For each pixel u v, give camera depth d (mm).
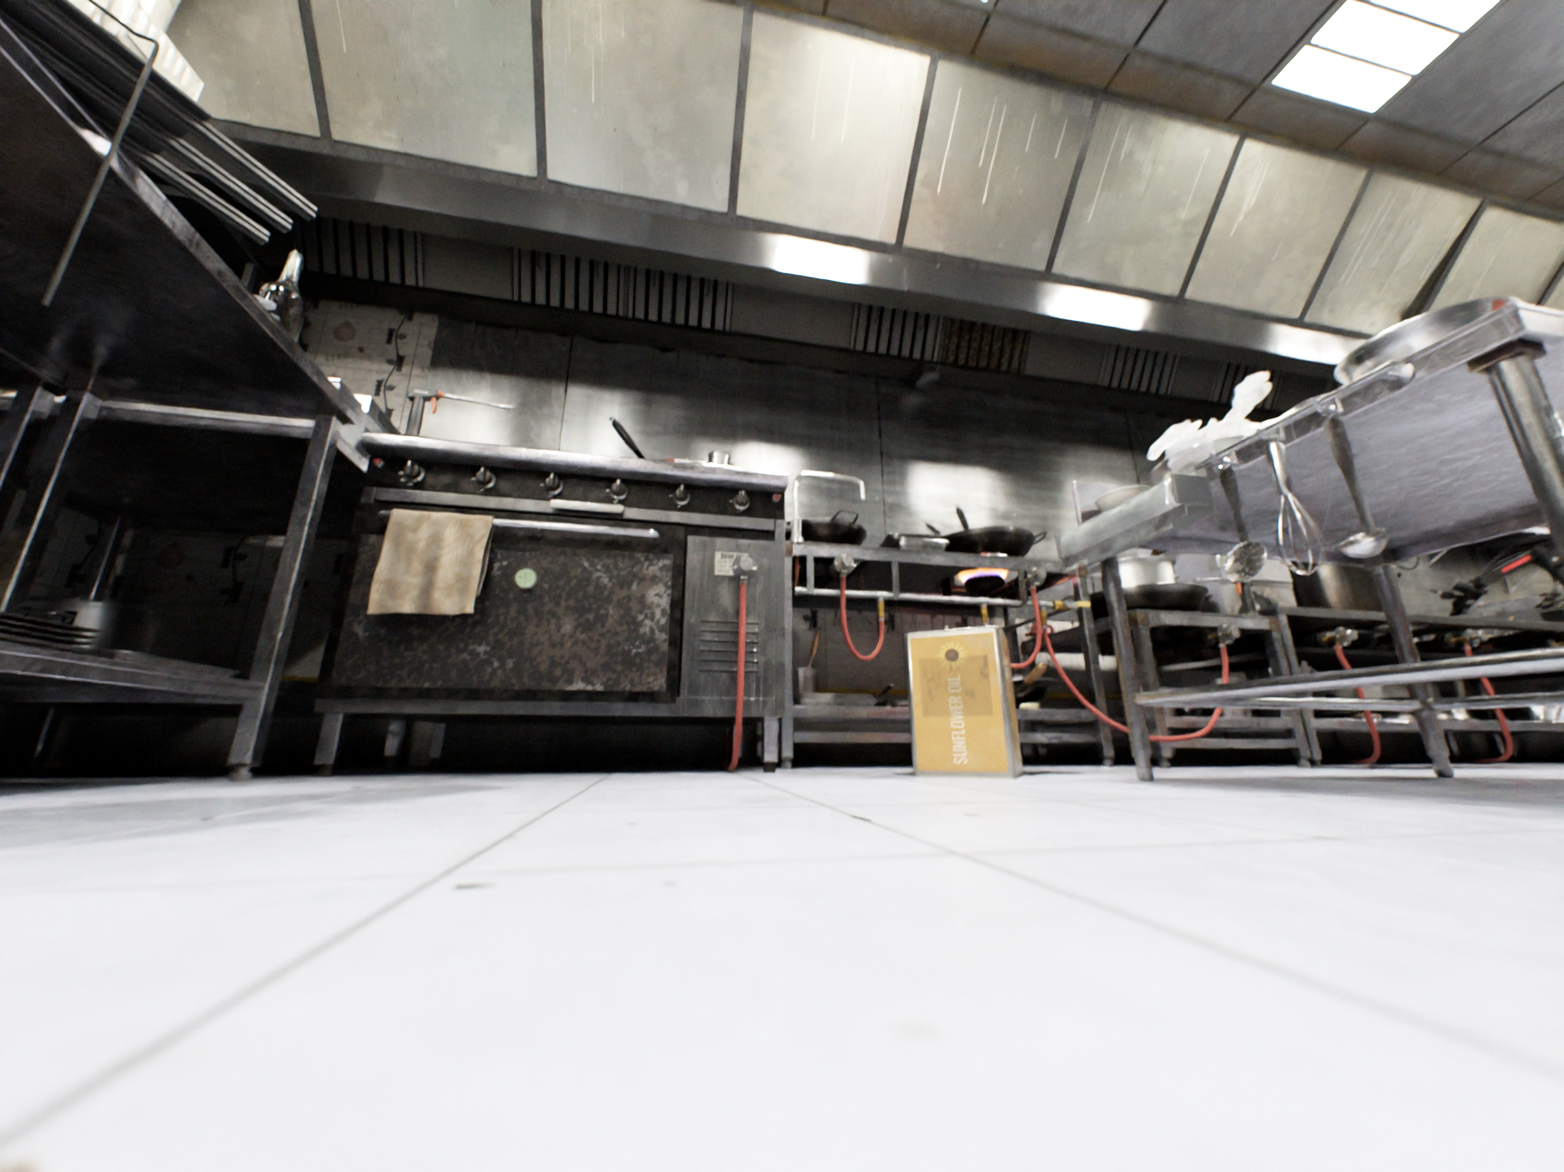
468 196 2077
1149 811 653
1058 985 179
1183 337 2659
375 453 1544
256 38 1864
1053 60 2197
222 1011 165
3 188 876
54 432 1273
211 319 1145
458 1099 121
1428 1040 146
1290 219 2621
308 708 1855
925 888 300
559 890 296
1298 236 2660
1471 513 1285
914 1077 129
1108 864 362
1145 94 2311
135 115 790
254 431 1456
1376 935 227
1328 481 1130
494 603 1483
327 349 2489
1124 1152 105
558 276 2634
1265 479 1121
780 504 1767
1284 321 2830
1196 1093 123
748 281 2339
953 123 2260
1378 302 2904
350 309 2560
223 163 1922
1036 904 270
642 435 2680
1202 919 247
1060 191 2424
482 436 2522
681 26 2011
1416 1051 140
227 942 217
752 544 1715
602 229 2157
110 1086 126
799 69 2113
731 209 2270
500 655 1451
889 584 2550
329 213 2041
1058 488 3100
